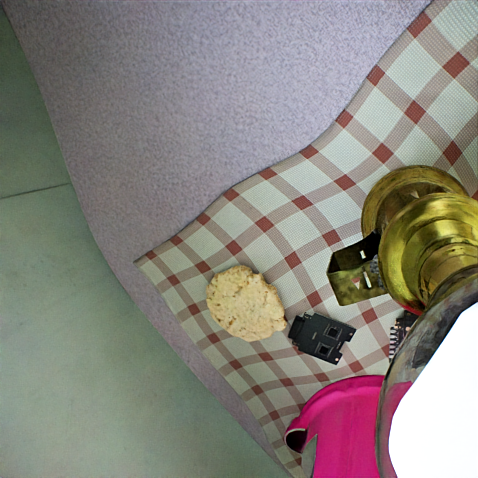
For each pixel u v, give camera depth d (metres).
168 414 0.354
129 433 0.307
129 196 0.278
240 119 0.218
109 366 0.327
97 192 0.287
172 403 0.365
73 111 0.257
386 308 0.242
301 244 0.243
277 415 0.329
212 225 0.262
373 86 0.178
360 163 0.204
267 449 0.360
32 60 0.248
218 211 0.254
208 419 0.393
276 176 0.225
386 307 0.242
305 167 0.217
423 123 0.178
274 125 0.212
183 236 0.274
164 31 0.203
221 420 0.408
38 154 0.371
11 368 0.248
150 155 0.254
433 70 0.163
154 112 0.235
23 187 0.334
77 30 0.223
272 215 0.241
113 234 0.302
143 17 0.203
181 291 0.301
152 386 0.356
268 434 0.347
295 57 0.186
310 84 0.191
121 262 0.314
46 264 0.320
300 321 0.264
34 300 0.293
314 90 0.193
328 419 0.267
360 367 0.272
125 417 0.313
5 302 0.268
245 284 0.264
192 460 0.346
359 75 0.179
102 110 0.248
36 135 0.382
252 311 0.271
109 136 0.257
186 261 0.284
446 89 0.165
